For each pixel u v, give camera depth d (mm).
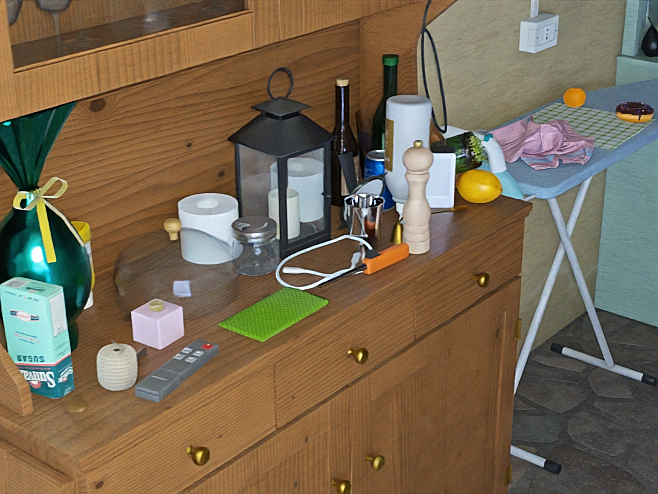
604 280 3904
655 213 3700
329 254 2214
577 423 3306
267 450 1948
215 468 1850
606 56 3557
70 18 1937
